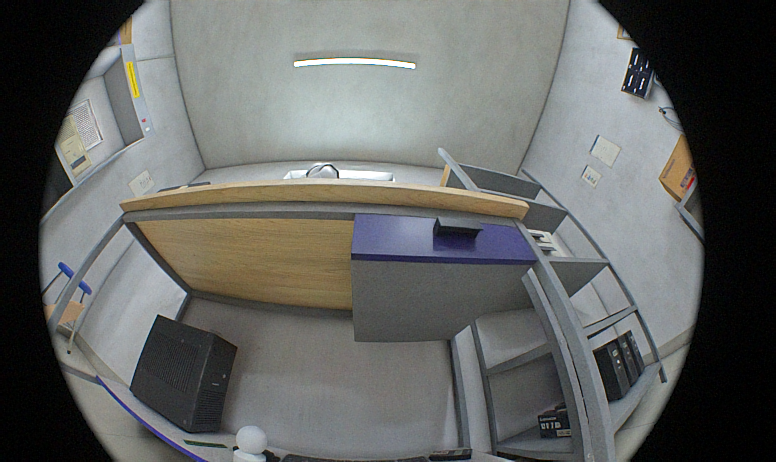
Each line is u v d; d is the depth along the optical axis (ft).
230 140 5.850
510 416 1.694
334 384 2.102
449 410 1.878
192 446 0.658
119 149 2.217
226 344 1.775
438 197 1.345
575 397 0.751
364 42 3.827
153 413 0.762
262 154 6.493
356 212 1.304
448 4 2.651
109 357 1.242
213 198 1.301
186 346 1.412
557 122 4.086
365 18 3.232
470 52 3.746
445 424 1.750
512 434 1.499
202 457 0.588
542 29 2.341
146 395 0.859
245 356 2.172
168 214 1.227
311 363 2.264
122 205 1.178
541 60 3.222
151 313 2.190
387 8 2.969
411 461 1.136
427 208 1.398
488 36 3.193
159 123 3.452
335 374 2.196
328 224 1.549
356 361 2.342
